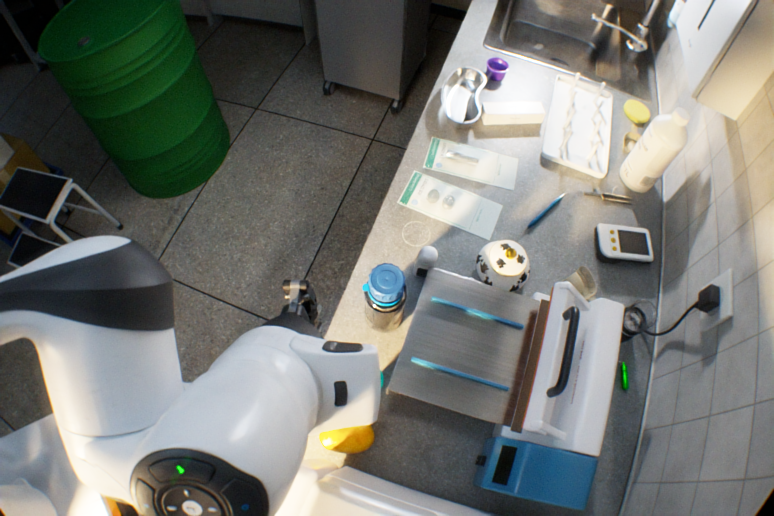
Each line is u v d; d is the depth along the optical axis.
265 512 0.191
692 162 0.792
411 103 2.232
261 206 1.938
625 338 0.725
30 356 1.577
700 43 0.623
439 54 2.423
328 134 2.131
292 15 2.350
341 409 0.322
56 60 1.171
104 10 1.310
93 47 1.199
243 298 1.738
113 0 1.340
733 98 0.597
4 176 1.552
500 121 0.981
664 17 1.099
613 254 0.802
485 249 0.798
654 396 0.679
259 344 0.301
